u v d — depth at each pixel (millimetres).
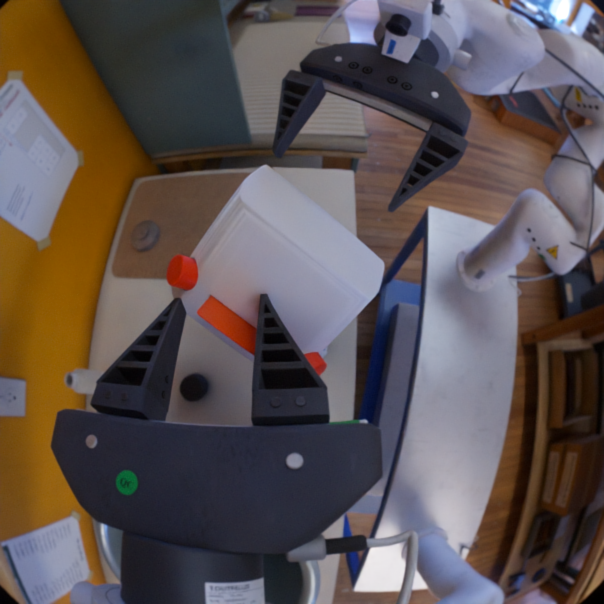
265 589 269
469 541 461
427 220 716
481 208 1592
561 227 356
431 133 171
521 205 397
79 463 77
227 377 536
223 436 93
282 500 76
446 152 181
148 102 537
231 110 594
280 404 108
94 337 565
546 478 933
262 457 87
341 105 741
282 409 107
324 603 376
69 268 486
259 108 756
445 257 677
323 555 72
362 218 1579
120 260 613
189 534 65
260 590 61
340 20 994
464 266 651
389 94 175
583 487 693
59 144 382
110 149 558
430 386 592
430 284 658
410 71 164
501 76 190
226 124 640
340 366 536
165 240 621
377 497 980
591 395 970
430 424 567
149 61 420
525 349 1329
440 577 311
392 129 1791
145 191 668
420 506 509
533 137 1837
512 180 1667
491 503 1085
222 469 84
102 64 390
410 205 1601
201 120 620
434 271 667
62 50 275
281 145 207
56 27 222
